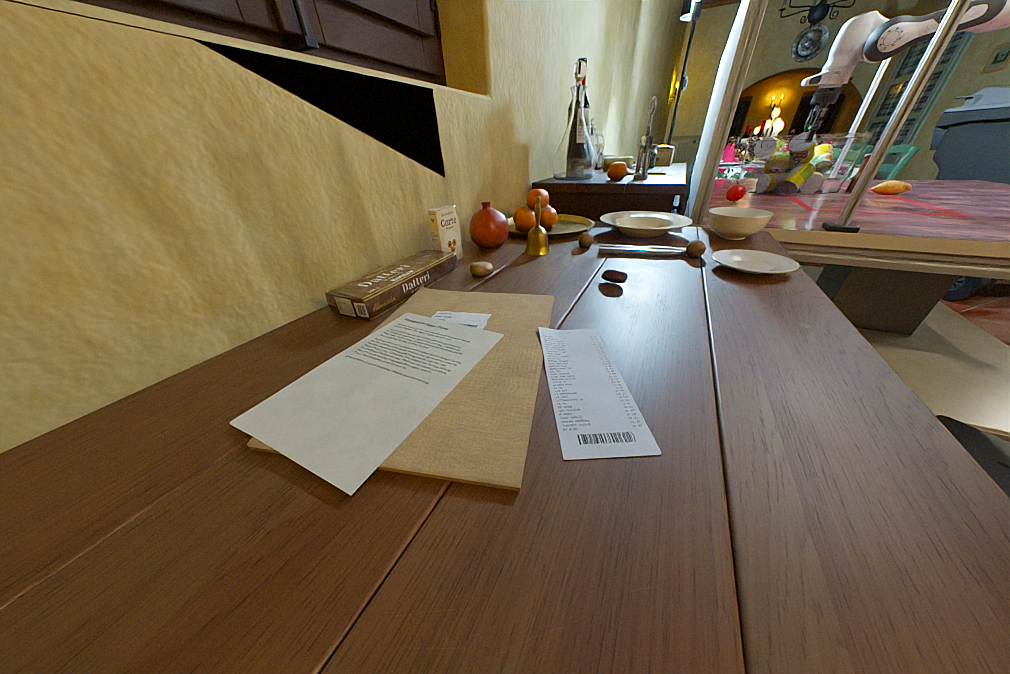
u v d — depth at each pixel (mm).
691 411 243
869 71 4683
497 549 163
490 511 181
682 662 126
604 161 1247
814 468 198
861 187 739
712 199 1273
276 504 188
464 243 702
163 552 167
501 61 722
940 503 177
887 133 681
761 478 193
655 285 460
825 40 4695
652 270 515
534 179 1026
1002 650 126
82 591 153
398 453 213
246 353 335
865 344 313
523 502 185
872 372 276
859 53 1021
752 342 323
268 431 234
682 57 5460
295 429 235
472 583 151
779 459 204
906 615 136
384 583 152
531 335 342
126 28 252
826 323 351
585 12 1116
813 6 2536
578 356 310
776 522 171
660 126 4834
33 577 159
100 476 209
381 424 236
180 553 167
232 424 243
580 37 1124
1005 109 1682
